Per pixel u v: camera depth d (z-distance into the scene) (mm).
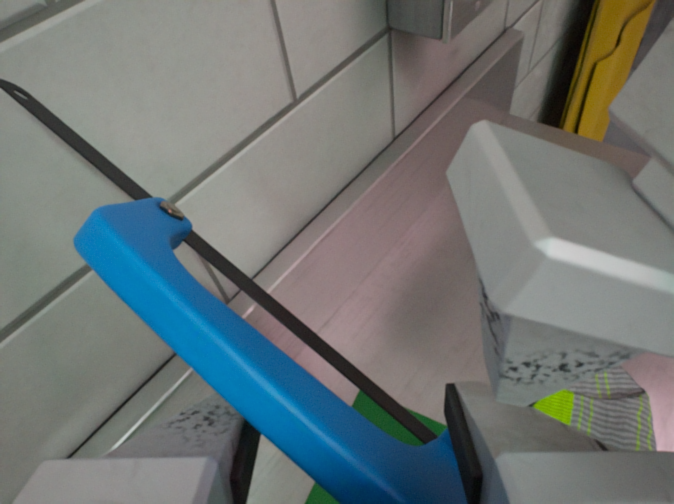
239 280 134
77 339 236
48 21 167
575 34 702
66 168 194
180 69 215
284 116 283
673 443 321
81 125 191
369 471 84
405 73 371
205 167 252
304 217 348
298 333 130
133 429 272
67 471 73
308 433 84
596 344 66
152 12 194
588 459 72
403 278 432
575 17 664
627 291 52
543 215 53
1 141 172
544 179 62
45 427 245
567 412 331
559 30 633
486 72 449
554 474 70
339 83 311
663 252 56
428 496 91
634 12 756
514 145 69
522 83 609
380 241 427
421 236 460
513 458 73
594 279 51
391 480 86
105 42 185
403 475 91
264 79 258
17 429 232
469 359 376
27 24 162
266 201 305
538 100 703
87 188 205
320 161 333
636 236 58
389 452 95
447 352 382
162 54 205
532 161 66
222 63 232
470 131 74
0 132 170
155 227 110
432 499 91
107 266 92
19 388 223
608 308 54
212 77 231
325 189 354
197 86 226
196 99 229
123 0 183
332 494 84
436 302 412
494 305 55
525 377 77
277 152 293
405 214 445
